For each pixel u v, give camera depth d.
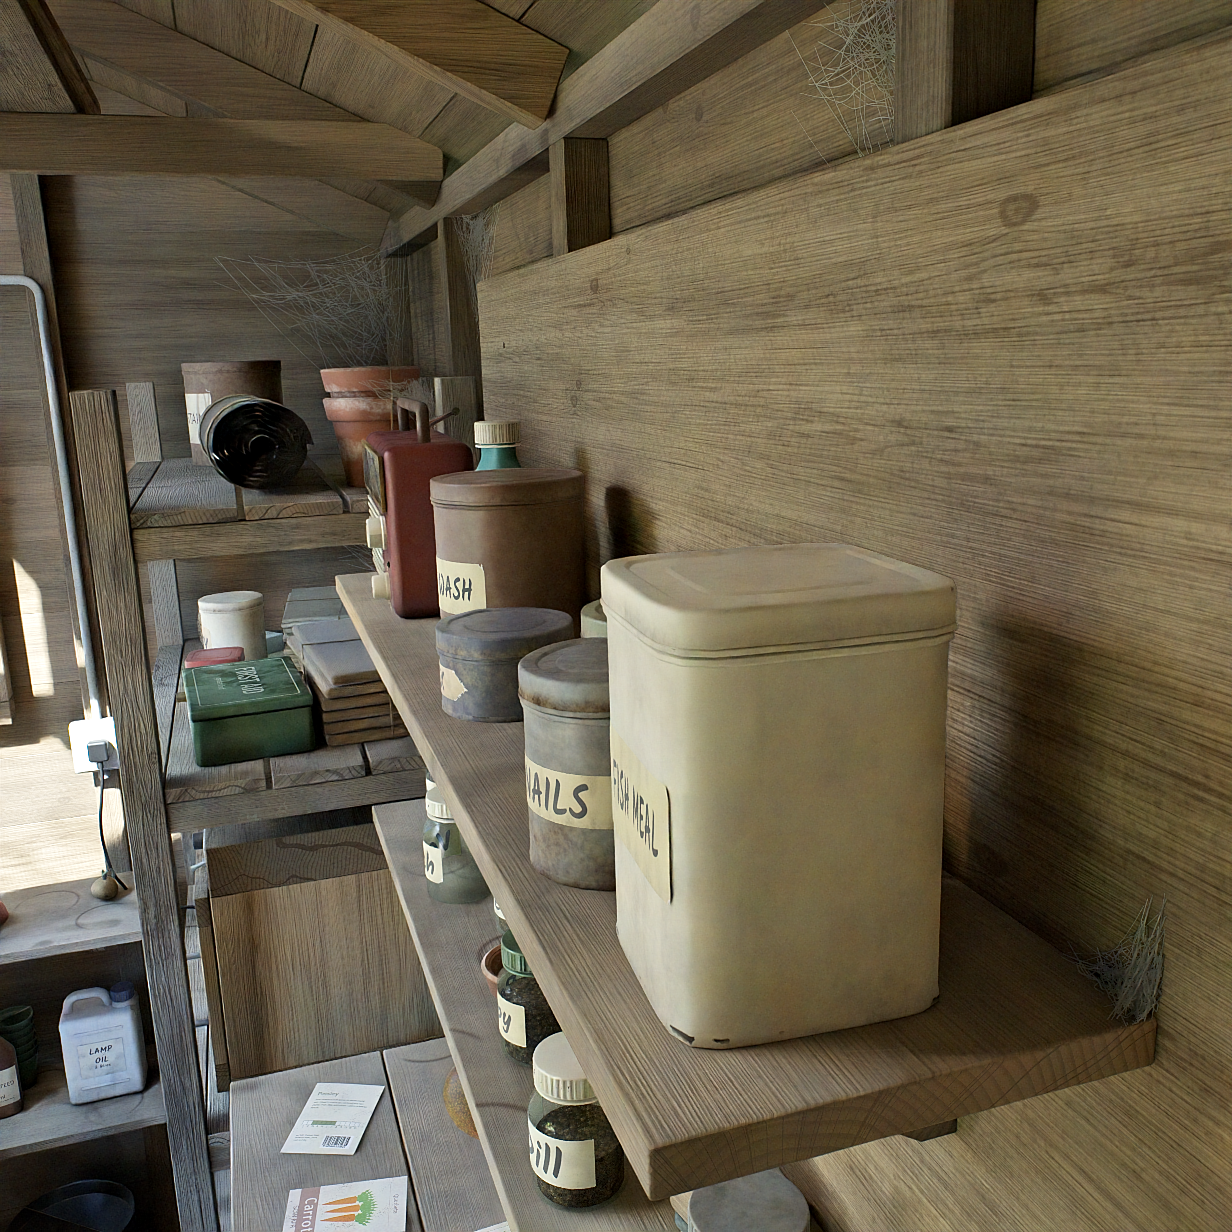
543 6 0.963
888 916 0.410
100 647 2.154
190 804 1.410
